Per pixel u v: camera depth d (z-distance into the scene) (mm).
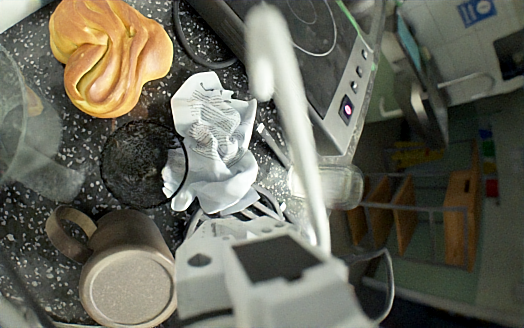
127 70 213
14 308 109
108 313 97
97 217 190
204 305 62
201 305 62
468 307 531
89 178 200
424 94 870
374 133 1964
